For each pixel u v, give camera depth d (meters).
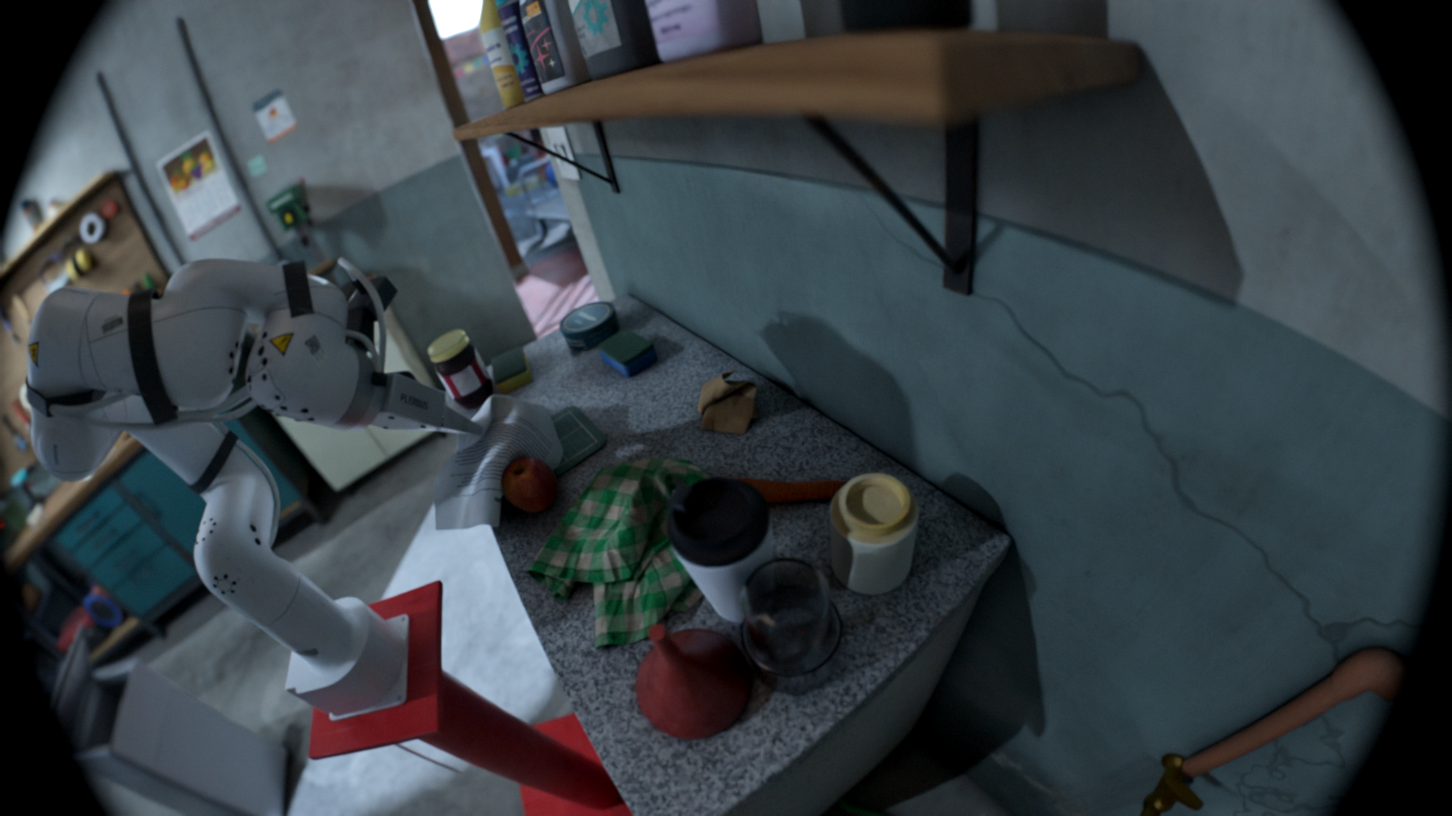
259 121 1.450
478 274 2.459
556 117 0.300
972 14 0.170
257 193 1.586
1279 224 0.151
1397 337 0.107
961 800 0.829
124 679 0.657
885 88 0.110
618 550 0.502
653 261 0.865
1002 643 0.552
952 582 0.433
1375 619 0.136
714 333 0.811
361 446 1.981
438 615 0.549
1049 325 0.319
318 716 0.440
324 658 0.408
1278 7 0.095
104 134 0.943
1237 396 0.211
